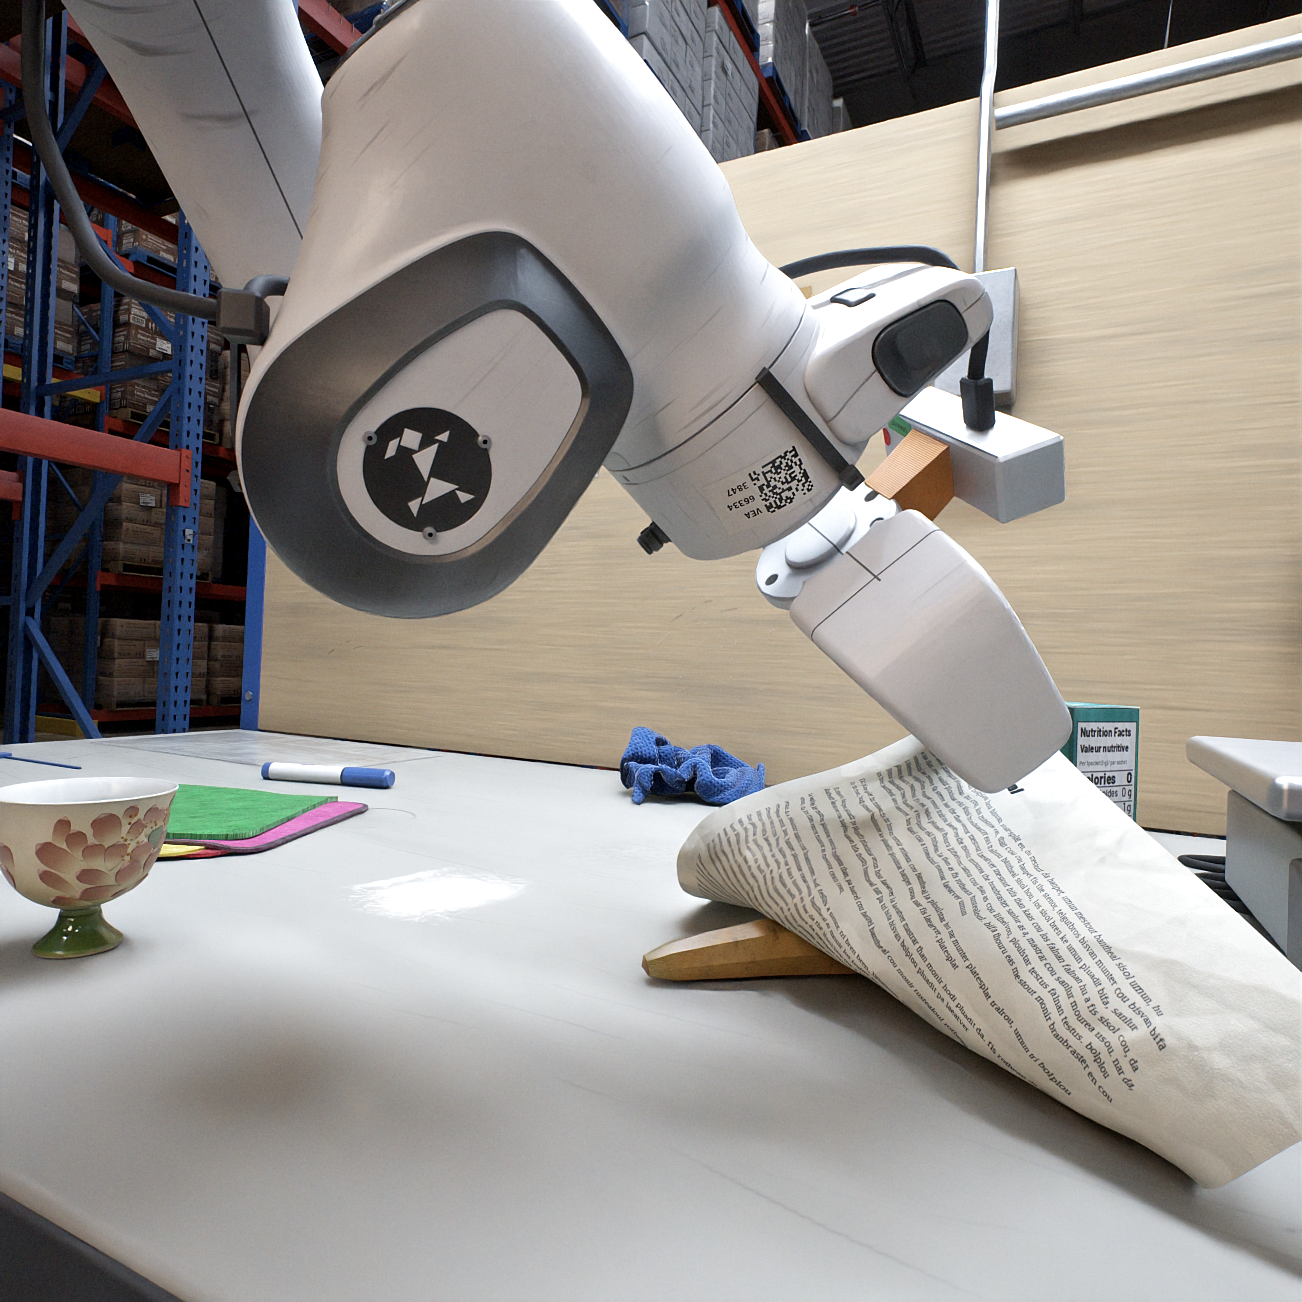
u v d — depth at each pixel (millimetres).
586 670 1012
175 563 2977
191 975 338
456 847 572
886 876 320
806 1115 251
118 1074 260
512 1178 216
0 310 3703
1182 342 742
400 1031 295
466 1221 199
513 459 223
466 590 241
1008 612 248
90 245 230
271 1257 185
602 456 245
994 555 807
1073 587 775
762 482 267
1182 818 731
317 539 222
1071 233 785
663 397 252
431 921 415
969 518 818
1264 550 711
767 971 351
